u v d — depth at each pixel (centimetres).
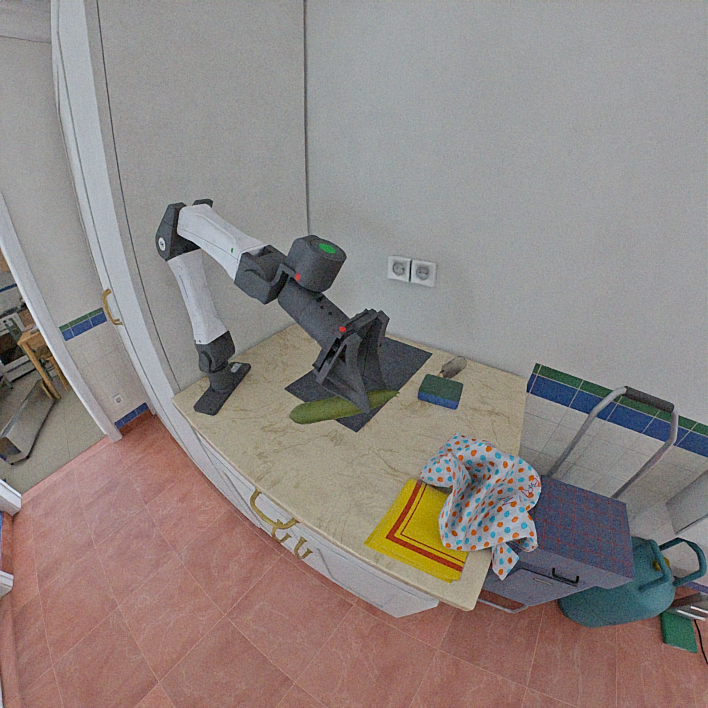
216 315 51.5
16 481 90.9
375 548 31.0
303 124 61.4
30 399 129.6
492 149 43.5
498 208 50.3
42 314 84.1
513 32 25.6
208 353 51.2
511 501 29.2
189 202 46.2
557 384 60.4
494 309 63.3
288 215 73.2
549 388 62.4
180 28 23.6
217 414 53.9
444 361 71.8
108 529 88.2
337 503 38.0
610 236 37.5
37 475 100.1
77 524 84.3
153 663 46.2
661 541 50.4
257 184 59.4
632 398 40.8
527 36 24.9
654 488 48.6
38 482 96.3
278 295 38.8
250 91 43.3
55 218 76.1
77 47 19.0
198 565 86.1
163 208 41.7
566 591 46.4
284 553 98.3
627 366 45.8
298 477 42.0
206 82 34.2
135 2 15.7
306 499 38.4
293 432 50.8
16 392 170.7
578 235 42.1
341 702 46.0
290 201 71.5
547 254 48.7
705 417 34.1
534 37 24.3
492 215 52.1
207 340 49.8
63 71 28.4
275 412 55.4
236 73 37.9
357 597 81.9
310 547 56.8
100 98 21.4
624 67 19.1
